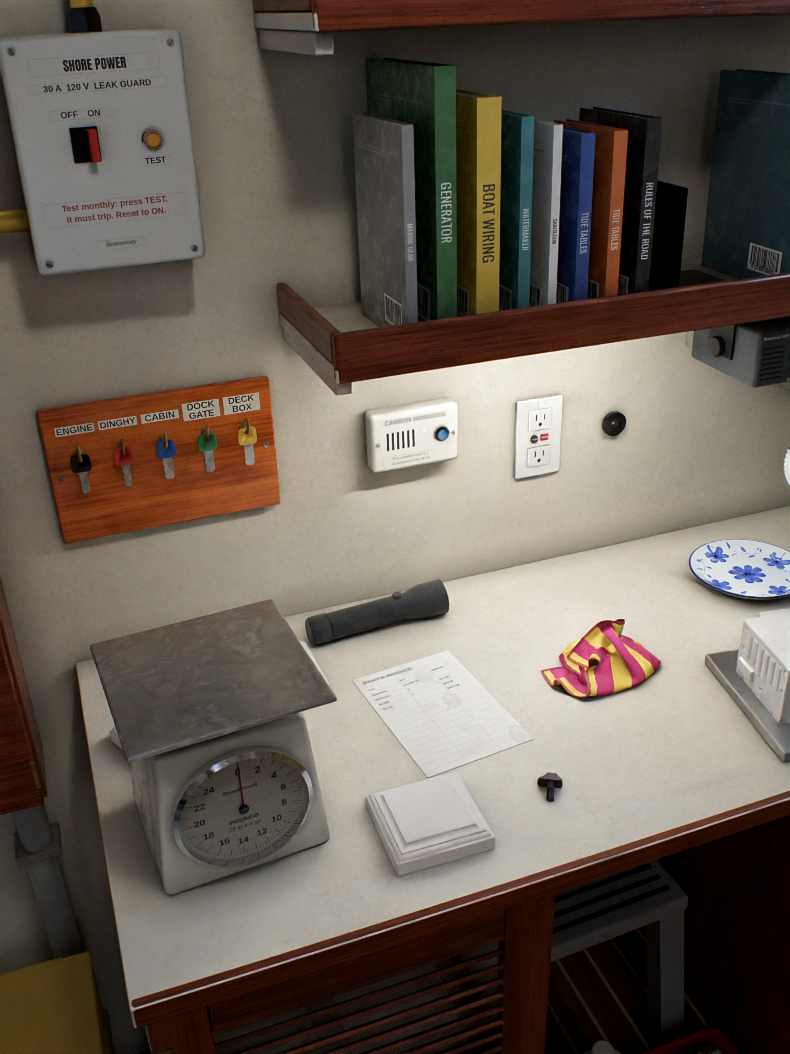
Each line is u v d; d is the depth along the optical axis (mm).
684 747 1122
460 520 1422
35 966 1364
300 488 1313
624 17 951
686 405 1474
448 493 1396
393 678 1252
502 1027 1077
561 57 1187
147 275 1130
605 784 1074
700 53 1245
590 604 1389
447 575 1456
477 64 1156
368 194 1078
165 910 942
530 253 1056
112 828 1039
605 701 1200
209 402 1205
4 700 1157
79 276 1105
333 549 1370
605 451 1459
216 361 1201
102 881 1478
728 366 1277
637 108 1248
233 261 1157
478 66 1158
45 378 1140
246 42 1062
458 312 1109
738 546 1493
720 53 1254
